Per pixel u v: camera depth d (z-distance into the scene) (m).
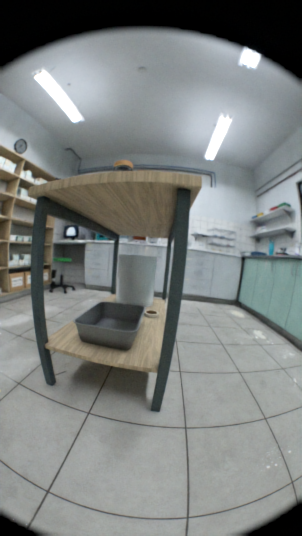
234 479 0.206
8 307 1.510
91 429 0.451
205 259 2.510
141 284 1.247
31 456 0.249
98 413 0.539
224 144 1.950
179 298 0.482
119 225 1.098
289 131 0.838
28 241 2.031
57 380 0.683
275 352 1.022
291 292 1.214
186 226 0.442
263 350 1.079
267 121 0.924
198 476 0.259
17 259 1.816
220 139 1.519
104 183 0.422
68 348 0.607
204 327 1.583
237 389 0.688
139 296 1.262
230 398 0.630
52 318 1.445
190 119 1.524
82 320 0.732
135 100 1.216
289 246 1.751
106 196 0.536
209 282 2.566
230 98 0.814
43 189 0.441
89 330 0.646
